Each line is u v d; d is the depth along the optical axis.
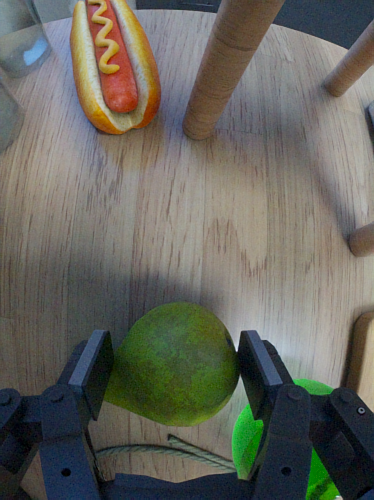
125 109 0.111
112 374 0.106
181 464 0.131
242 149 0.154
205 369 0.087
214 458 0.128
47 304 0.138
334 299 0.147
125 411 0.134
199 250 0.146
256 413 0.078
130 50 0.112
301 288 0.147
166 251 0.145
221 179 0.151
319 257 0.149
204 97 0.110
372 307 0.148
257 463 0.051
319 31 0.830
